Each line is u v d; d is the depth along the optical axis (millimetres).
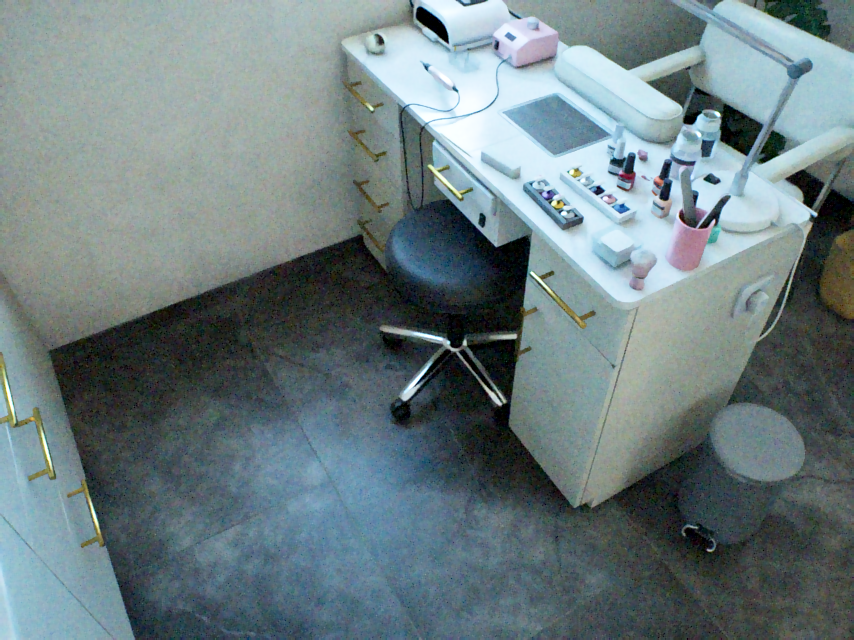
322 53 1970
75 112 1730
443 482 1905
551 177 1502
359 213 2416
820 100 1863
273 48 1888
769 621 1646
